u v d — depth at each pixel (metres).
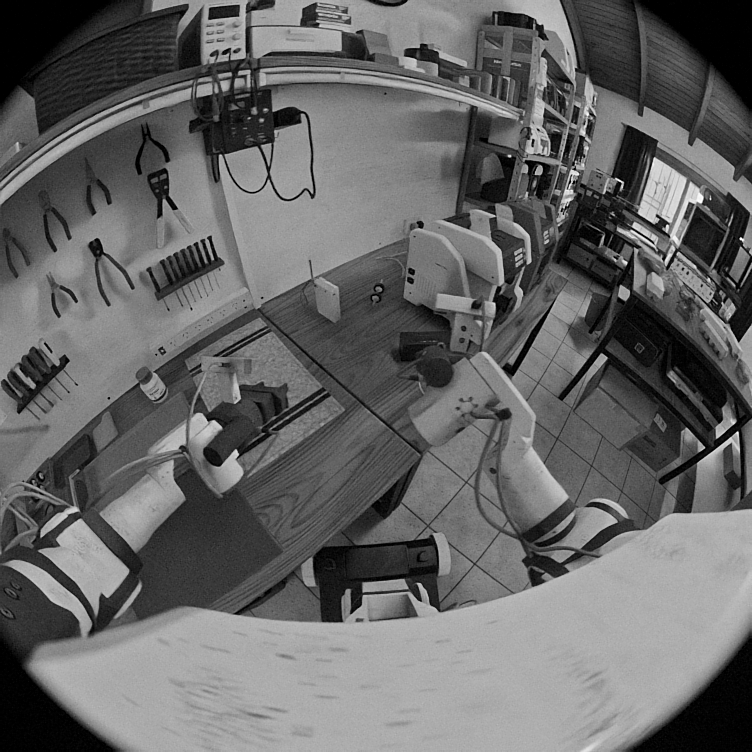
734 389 0.595
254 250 0.808
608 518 0.226
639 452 1.320
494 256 0.653
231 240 0.727
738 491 0.747
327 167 0.783
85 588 0.105
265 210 0.744
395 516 1.231
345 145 0.761
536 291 1.072
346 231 1.033
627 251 2.555
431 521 1.215
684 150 1.026
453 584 1.015
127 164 0.362
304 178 0.758
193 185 0.535
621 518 0.218
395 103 0.737
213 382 0.737
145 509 0.257
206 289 0.763
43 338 0.382
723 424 1.401
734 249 1.095
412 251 0.813
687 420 0.917
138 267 0.554
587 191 2.169
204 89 0.244
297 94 0.525
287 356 0.801
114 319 0.569
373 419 0.685
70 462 0.520
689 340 0.783
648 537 0.052
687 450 1.310
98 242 0.417
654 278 0.909
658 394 1.047
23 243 0.234
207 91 0.252
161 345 0.708
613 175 2.032
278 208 0.771
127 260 0.517
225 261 0.756
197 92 0.241
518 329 0.908
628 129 1.454
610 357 1.225
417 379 0.442
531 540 0.266
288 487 0.572
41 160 0.107
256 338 0.847
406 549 0.973
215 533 0.488
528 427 0.281
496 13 0.428
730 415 1.456
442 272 0.778
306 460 0.614
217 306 0.801
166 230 0.558
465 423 0.323
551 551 0.241
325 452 0.628
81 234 0.371
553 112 0.913
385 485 0.583
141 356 0.698
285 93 0.502
